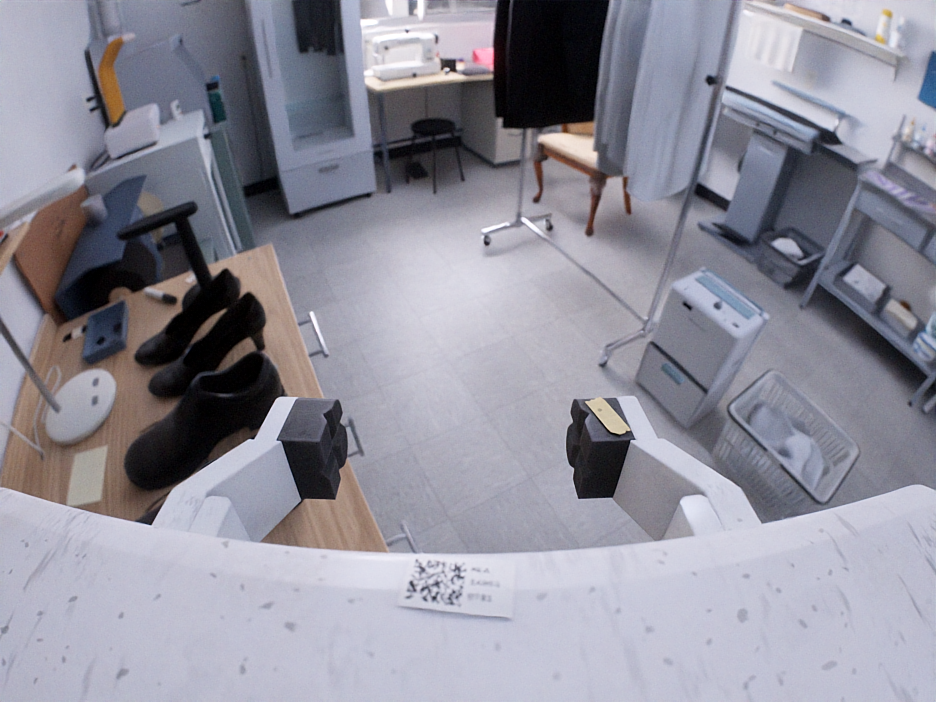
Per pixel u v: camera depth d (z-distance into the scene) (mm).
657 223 2784
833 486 1112
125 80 1333
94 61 1193
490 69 2830
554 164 3425
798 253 2244
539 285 2249
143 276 941
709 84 1097
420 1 2695
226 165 1839
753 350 1944
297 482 89
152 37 1924
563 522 1368
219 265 948
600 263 2409
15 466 498
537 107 1722
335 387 1754
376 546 517
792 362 1888
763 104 2045
